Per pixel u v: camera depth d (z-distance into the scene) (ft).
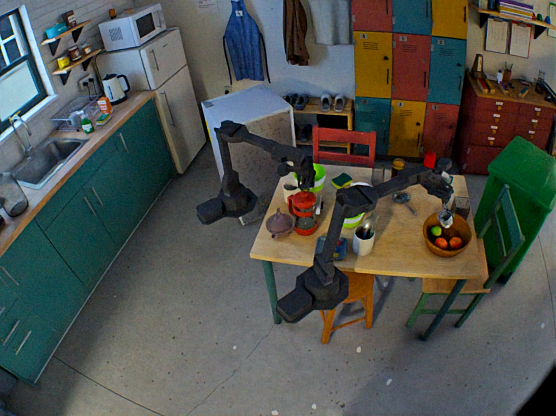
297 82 10.112
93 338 6.137
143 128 8.557
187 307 6.664
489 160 7.588
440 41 6.737
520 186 4.330
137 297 7.000
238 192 5.299
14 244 4.964
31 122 7.092
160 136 9.313
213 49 10.340
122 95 8.333
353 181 5.453
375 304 5.955
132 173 8.276
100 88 9.347
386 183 3.368
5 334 4.471
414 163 9.114
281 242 4.701
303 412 4.451
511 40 6.608
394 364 4.801
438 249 3.747
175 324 6.342
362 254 4.205
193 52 10.631
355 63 7.965
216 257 7.692
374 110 8.553
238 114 7.106
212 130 7.718
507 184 4.213
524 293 4.894
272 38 9.492
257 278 7.043
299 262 4.389
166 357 5.712
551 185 3.941
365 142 6.119
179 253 7.944
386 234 4.441
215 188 9.719
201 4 9.470
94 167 6.986
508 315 4.683
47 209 5.758
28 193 5.716
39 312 5.384
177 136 9.842
